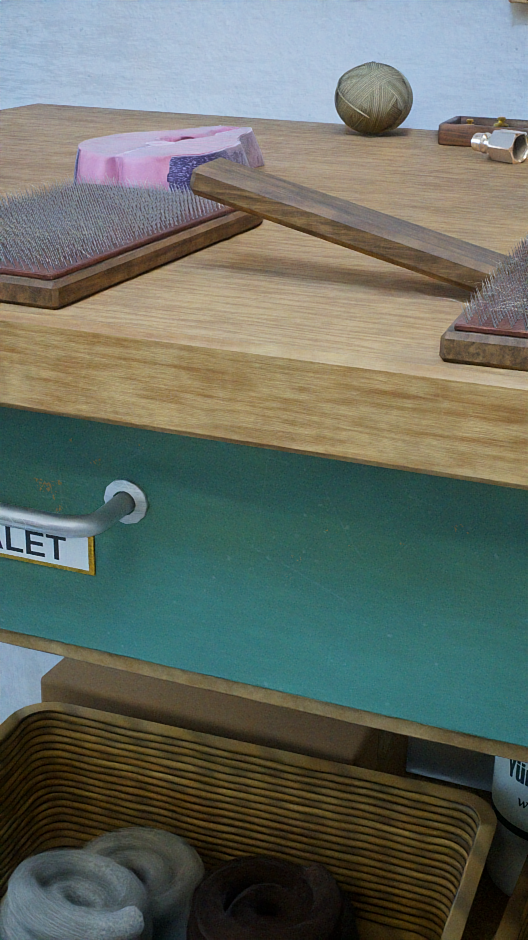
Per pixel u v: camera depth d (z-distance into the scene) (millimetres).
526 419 442
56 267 521
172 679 631
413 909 1037
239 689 618
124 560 605
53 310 511
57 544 615
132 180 722
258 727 1091
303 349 468
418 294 547
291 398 473
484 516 531
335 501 554
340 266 594
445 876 1020
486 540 534
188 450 573
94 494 599
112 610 618
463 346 451
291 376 470
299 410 473
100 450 590
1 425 606
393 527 548
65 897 937
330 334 487
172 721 1117
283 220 547
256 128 1054
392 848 1032
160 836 1059
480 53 1037
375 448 467
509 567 534
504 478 452
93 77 1168
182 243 598
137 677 1162
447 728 571
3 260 522
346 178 828
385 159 908
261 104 1118
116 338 491
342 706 600
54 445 598
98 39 1154
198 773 1077
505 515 527
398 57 1062
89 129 1027
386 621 564
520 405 441
